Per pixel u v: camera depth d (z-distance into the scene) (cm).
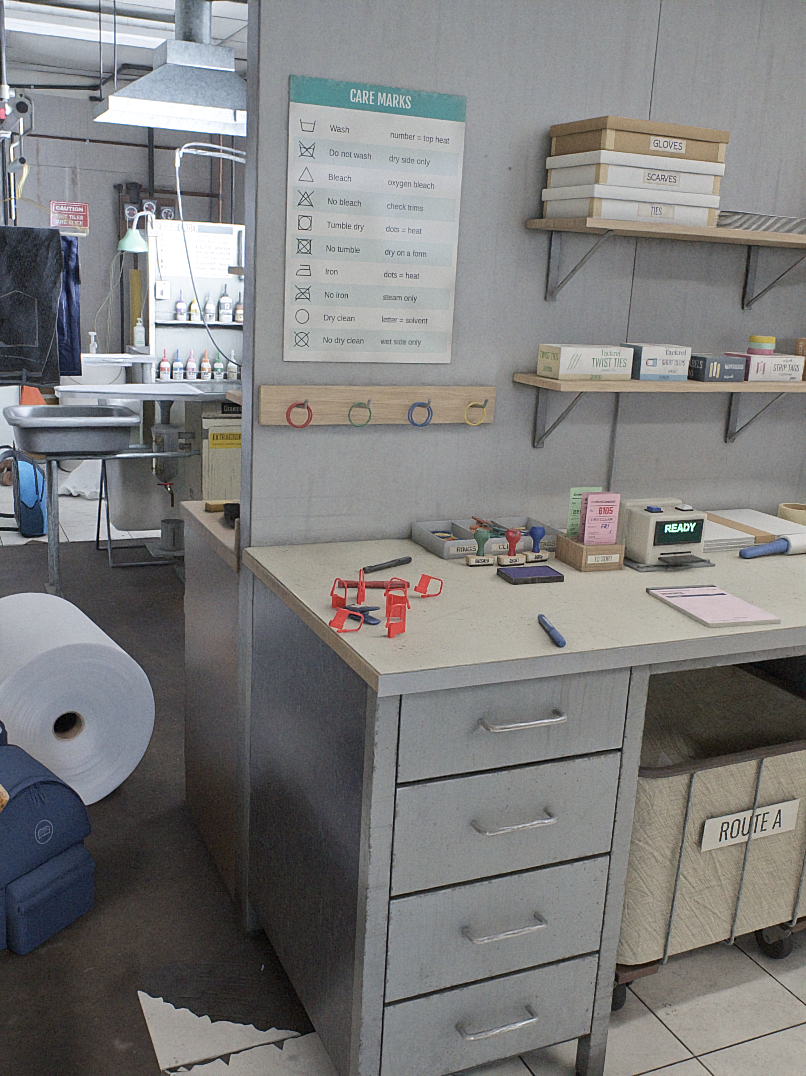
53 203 841.1
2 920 229.7
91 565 522.3
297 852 203.0
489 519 244.0
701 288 254.8
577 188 216.8
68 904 240.6
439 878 175.2
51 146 830.9
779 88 249.8
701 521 225.3
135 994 221.9
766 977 237.0
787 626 190.4
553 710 176.3
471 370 235.3
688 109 241.3
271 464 221.9
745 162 251.1
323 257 215.1
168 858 271.5
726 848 215.8
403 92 213.4
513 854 180.4
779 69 248.5
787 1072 208.6
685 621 190.2
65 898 239.5
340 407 222.8
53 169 835.4
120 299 856.4
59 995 219.4
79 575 505.1
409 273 223.4
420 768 168.3
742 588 212.9
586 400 249.4
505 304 234.7
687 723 266.0
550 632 176.6
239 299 497.9
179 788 307.6
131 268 877.2
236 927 245.7
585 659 172.2
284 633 203.1
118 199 860.1
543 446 246.6
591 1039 199.2
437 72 215.7
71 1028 210.3
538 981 190.0
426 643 171.9
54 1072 199.1
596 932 192.8
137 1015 215.7
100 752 293.9
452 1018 183.9
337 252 216.0
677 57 237.0
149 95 424.9
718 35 239.8
